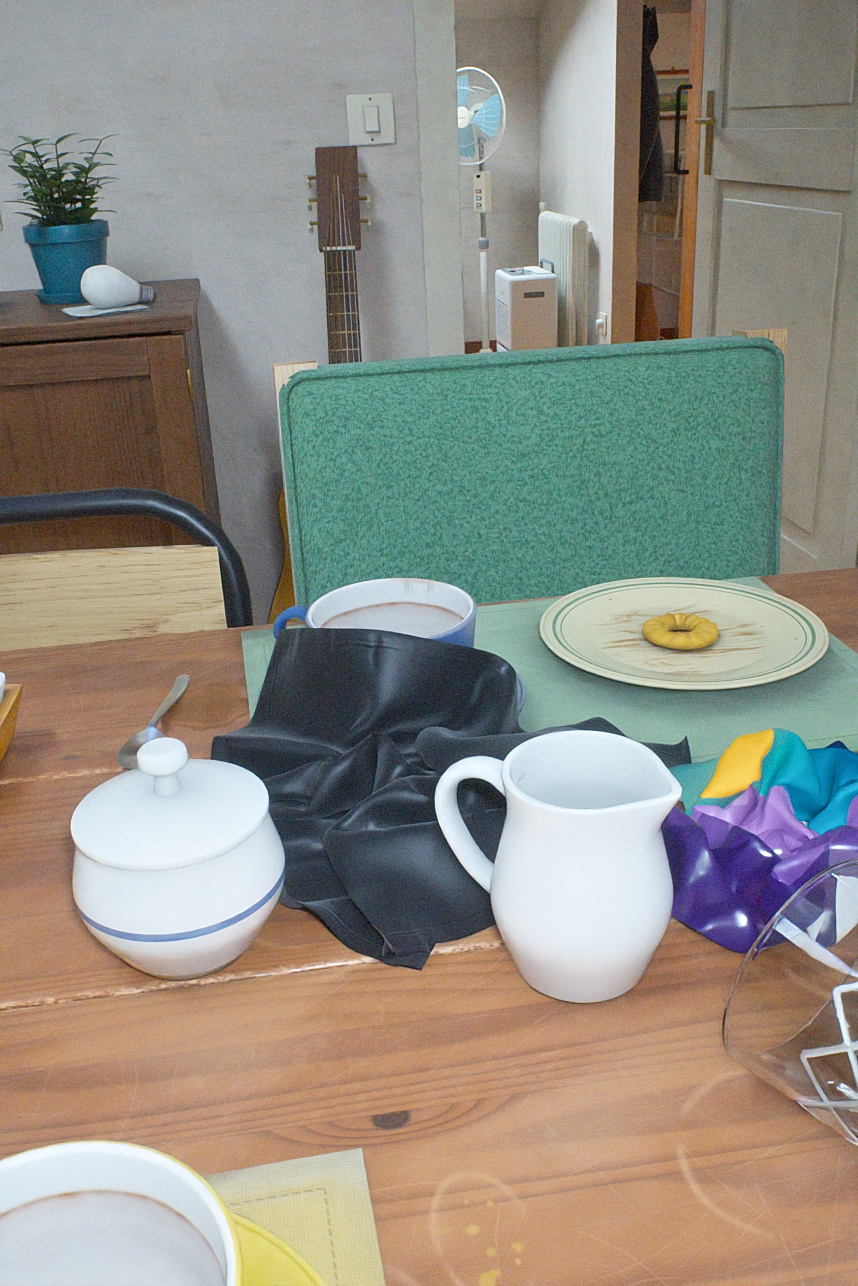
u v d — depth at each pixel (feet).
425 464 3.062
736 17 9.055
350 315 6.446
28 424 5.413
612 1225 1.268
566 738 1.630
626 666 2.429
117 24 6.130
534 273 16.056
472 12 17.034
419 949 1.673
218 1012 1.606
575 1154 1.358
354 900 1.752
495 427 3.077
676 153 11.585
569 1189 1.313
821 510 8.641
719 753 2.166
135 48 6.188
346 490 3.061
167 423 5.488
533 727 2.279
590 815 1.444
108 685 2.582
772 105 8.671
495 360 3.045
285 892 1.740
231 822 1.596
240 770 1.733
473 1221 1.280
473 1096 1.447
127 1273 1.097
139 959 1.603
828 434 8.411
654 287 18.851
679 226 18.938
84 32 6.121
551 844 1.483
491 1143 1.379
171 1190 1.048
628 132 14.505
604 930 1.497
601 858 1.477
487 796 1.953
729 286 9.761
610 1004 1.587
